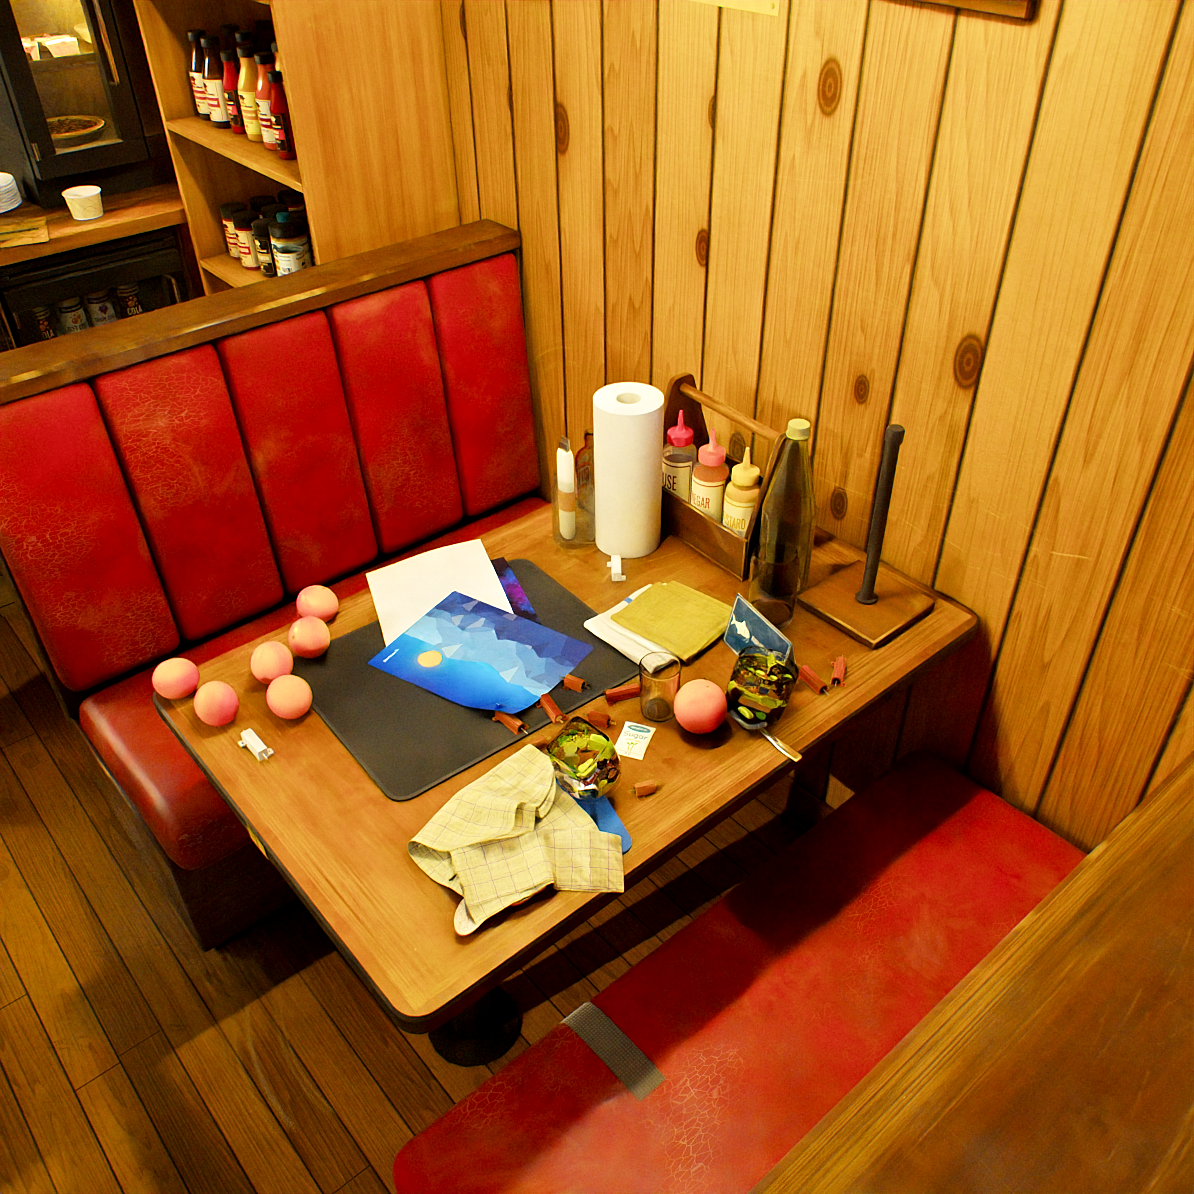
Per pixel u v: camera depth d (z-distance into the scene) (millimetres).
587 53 1915
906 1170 748
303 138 2119
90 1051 1965
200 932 1974
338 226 2253
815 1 1524
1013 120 1376
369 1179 1781
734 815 2387
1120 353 1394
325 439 2159
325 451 2170
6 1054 1963
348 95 2138
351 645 1694
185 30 2531
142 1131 1848
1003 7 1310
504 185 2263
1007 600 1697
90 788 2474
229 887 1969
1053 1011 841
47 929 2174
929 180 1502
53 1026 2005
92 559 1946
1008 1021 835
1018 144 1384
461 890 1296
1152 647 1534
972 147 1433
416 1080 1914
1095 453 1478
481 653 1673
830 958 1585
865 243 1627
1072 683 1666
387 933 1279
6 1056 1959
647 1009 1520
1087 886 934
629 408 1723
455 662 1657
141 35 2622
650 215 1961
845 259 1667
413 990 1219
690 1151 1363
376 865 1359
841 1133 769
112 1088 1909
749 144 1719
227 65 2406
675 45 1752
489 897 1292
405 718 1563
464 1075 1920
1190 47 1191
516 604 1771
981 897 1664
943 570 1773
